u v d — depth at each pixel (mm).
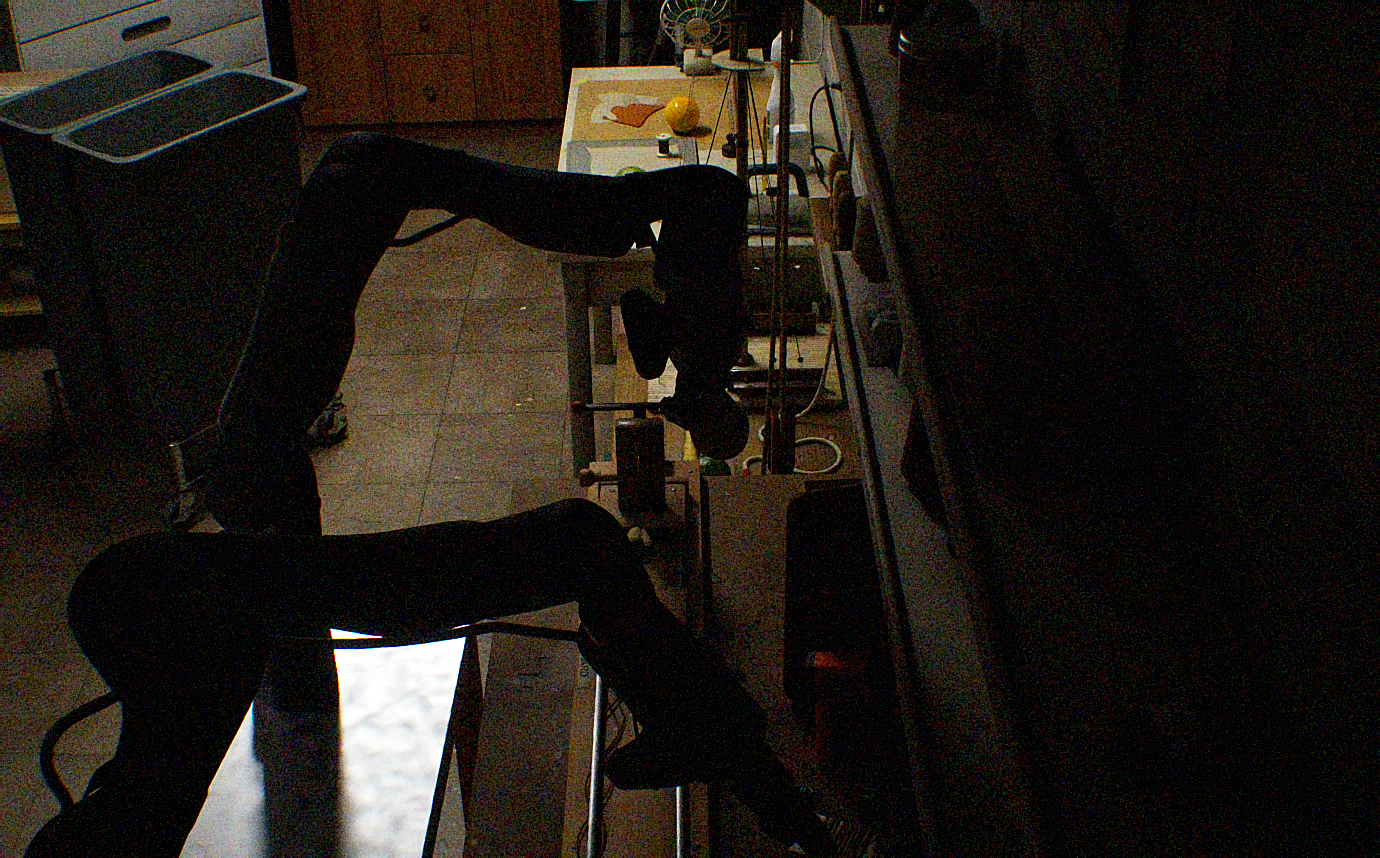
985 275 1240
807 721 1909
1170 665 995
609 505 2193
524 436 4091
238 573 1030
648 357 1592
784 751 1868
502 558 1134
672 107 3631
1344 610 869
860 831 1753
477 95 5615
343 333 1596
